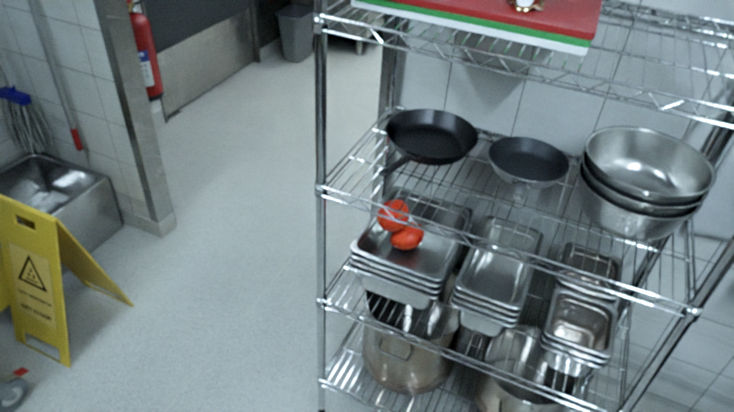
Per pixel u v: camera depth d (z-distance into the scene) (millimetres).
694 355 1642
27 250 1817
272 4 4013
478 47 1378
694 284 1069
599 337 1352
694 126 1267
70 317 2151
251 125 3370
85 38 1971
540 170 1342
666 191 1186
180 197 2780
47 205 2557
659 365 1133
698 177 1125
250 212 2720
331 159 3129
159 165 2354
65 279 2304
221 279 2358
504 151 1387
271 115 3480
